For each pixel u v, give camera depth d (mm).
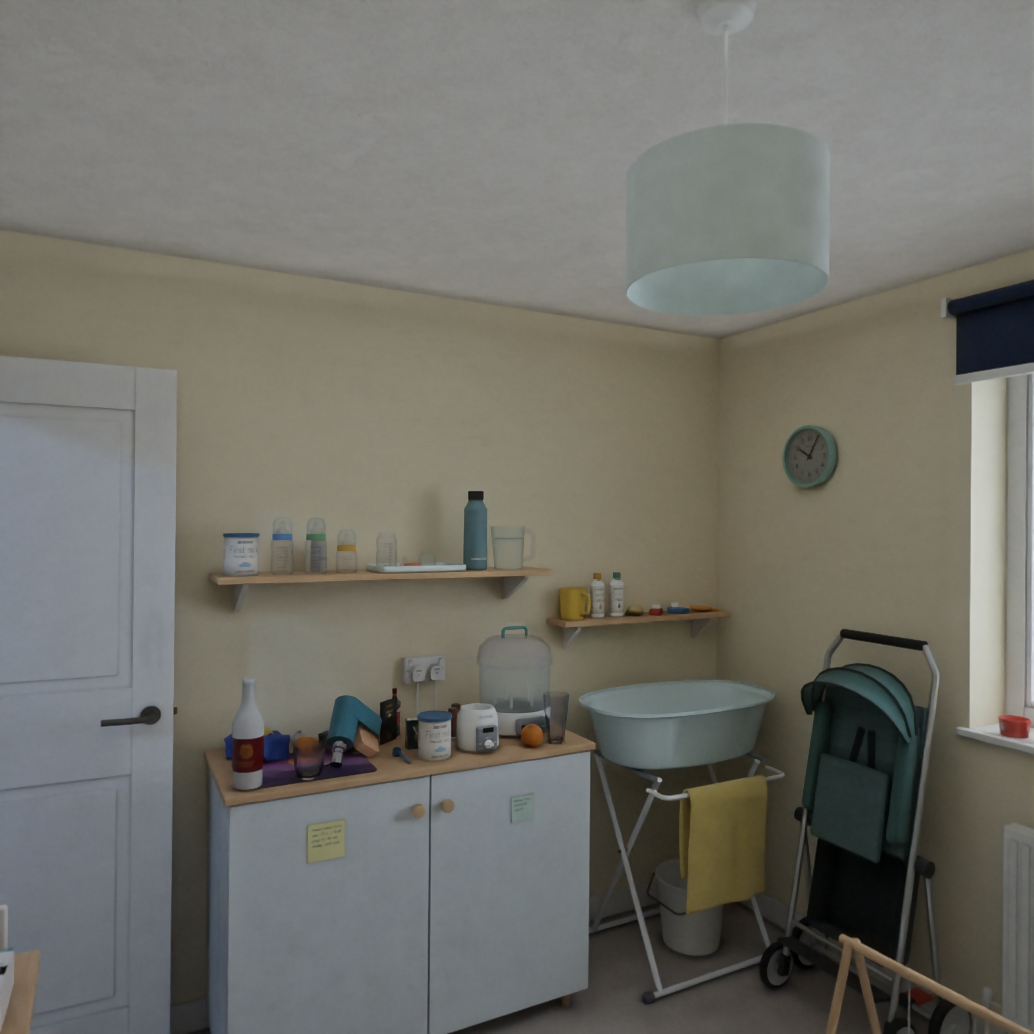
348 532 2614
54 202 1966
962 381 2351
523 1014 2483
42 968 2065
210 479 2411
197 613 2394
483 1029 2408
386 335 2675
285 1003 2058
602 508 3093
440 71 1376
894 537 2616
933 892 2481
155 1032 2183
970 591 2384
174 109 1513
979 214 1990
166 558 2194
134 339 2312
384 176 1800
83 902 2106
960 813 2405
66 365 2087
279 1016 2051
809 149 1072
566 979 2465
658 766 2667
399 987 2206
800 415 2976
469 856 2307
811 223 1075
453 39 1284
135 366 2313
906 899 2292
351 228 2125
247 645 2463
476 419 2835
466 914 2303
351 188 1867
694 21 1232
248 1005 2014
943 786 2455
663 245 1096
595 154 1683
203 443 2402
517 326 2914
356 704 2332
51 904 2074
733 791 2637
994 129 1561
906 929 2282
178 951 2370
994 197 1886
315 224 2098
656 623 3219
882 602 2654
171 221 2086
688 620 3298
